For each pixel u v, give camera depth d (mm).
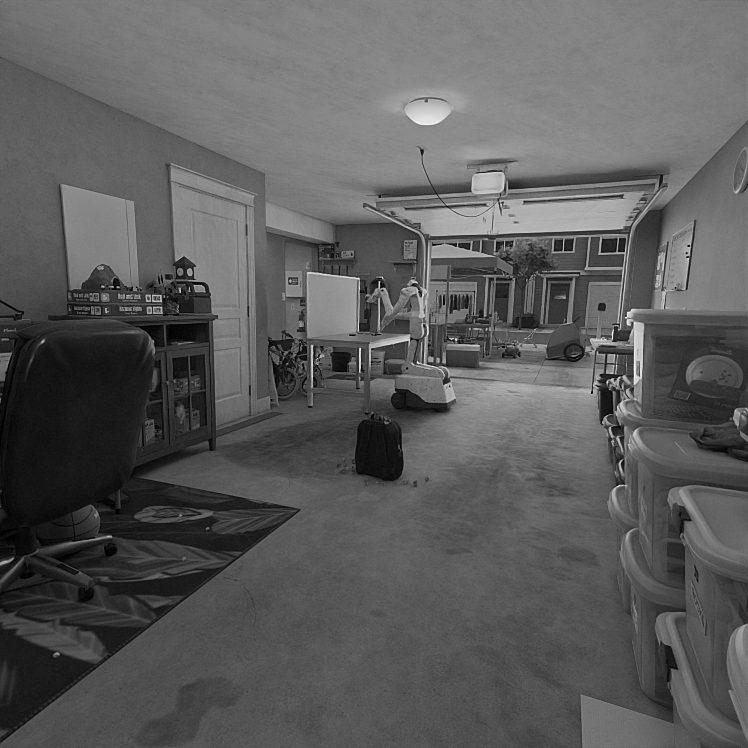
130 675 1571
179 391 3525
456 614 1890
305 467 3479
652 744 1370
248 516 2674
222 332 4463
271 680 1553
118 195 3368
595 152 4022
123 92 3051
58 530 2163
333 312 5827
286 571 2158
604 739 1378
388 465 3228
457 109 3165
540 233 6936
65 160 3019
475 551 2364
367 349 5032
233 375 4656
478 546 2412
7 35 2451
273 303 7107
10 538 2414
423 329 5359
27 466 1598
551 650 1714
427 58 2520
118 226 3361
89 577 1927
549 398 6208
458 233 7141
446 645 1722
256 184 4770
